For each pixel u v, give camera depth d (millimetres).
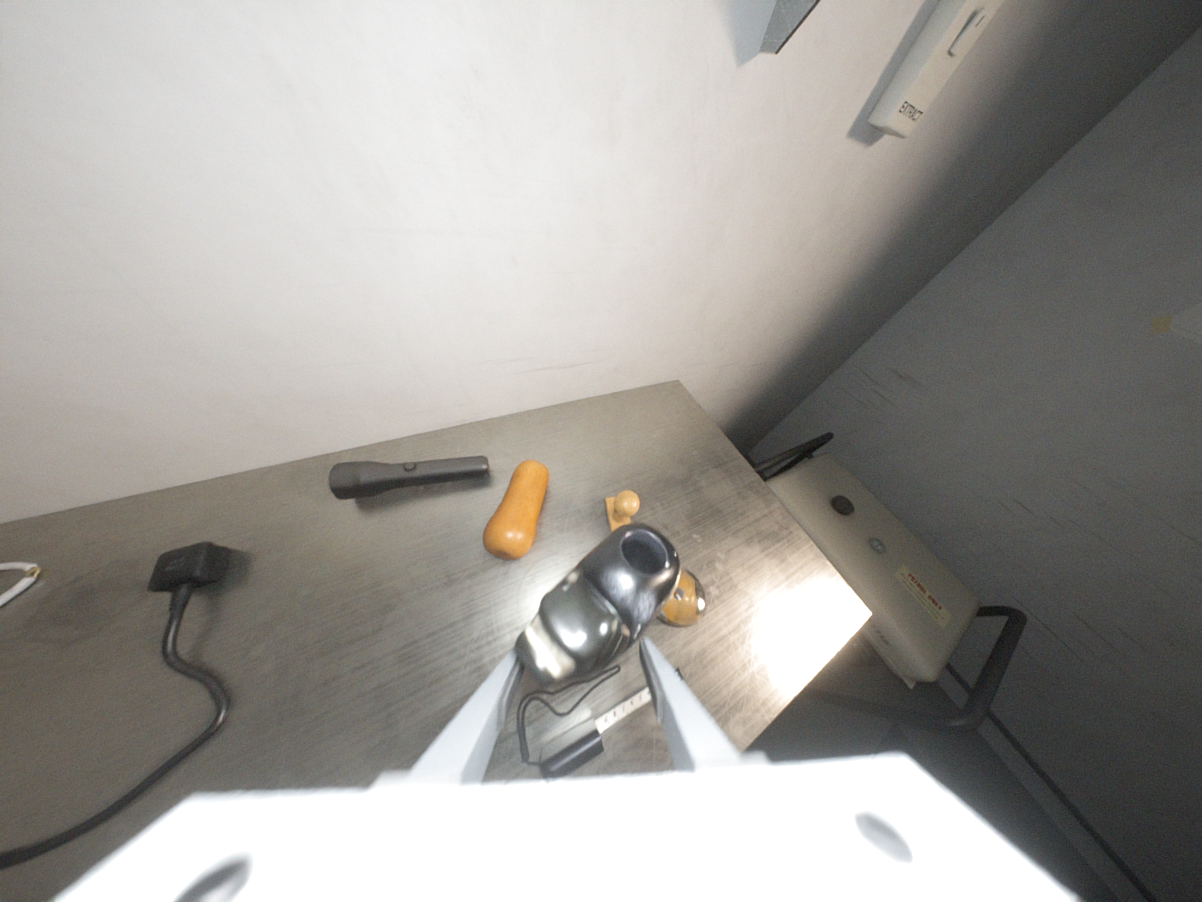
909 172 406
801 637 324
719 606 328
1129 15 350
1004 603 807
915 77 272
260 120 154
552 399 468
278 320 228
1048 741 796
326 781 199
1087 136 527
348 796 197
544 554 327
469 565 304
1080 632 696
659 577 122
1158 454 551
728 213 334
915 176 418
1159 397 535
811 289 542
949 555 892
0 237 146
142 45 126
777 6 206
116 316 186
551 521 352
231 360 235
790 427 1275
